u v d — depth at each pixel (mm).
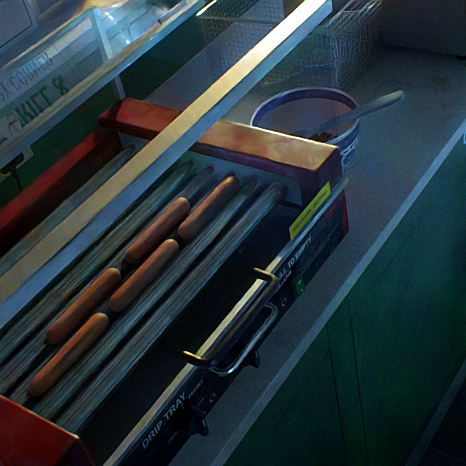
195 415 915
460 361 1870
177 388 881
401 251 1295
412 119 1368
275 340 1059
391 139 1337
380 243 1180
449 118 1352
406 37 1498
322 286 1116
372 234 1176
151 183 746
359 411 1334
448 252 1500
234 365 910
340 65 1540
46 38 1114
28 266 662
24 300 652
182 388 893
